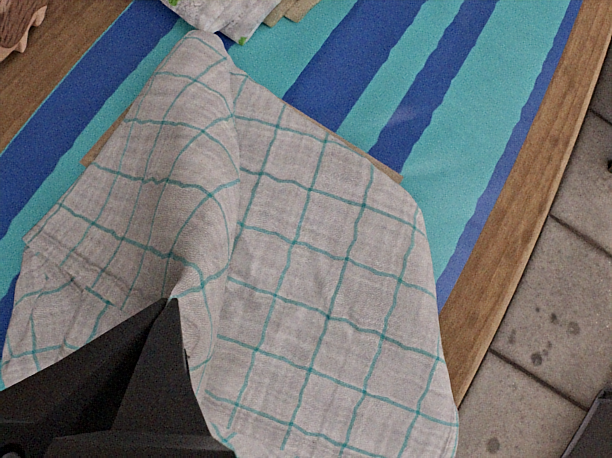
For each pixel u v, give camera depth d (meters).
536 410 1.037
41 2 0.261
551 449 1.011
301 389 0.208
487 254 0.235
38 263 0.220
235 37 0.259
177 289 0.128
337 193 0.223
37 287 0.215
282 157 0.230
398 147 0.249
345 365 0.208
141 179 0.197
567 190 1.199
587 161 1.228
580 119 0.262
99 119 0.247
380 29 0.271
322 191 0.224
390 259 0.213
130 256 0.180
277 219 0.223
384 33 0.271
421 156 0.247
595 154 1.236
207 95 0.200
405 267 0.211
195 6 0.249
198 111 0.193
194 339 0.120
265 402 0.207
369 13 0.274
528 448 1.011
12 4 0.237
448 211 0.240
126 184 0.206
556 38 0.277
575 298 1.116
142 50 0.262
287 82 0.258
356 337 0.209
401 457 0.202
